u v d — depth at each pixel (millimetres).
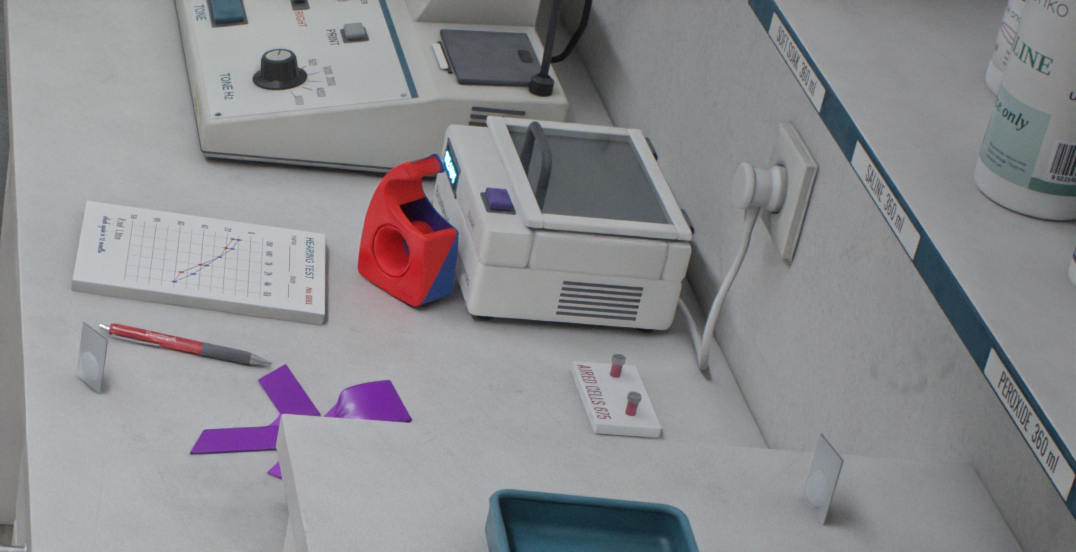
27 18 2668
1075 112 1273
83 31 2662
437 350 2212
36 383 2072
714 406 2200
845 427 2000
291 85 2469
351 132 2444
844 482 1722
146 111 2524
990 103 1424
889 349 1926
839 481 1723
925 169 1336
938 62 1464
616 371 2192
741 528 1656
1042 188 1294
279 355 2165
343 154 2455
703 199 2369
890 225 1312
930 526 1691
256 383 2122
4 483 3221
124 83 2570
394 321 2243
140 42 2659
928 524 1693
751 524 1661
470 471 1666
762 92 2233
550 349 2242
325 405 2108
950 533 1688
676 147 2457
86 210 2309
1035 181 1294
